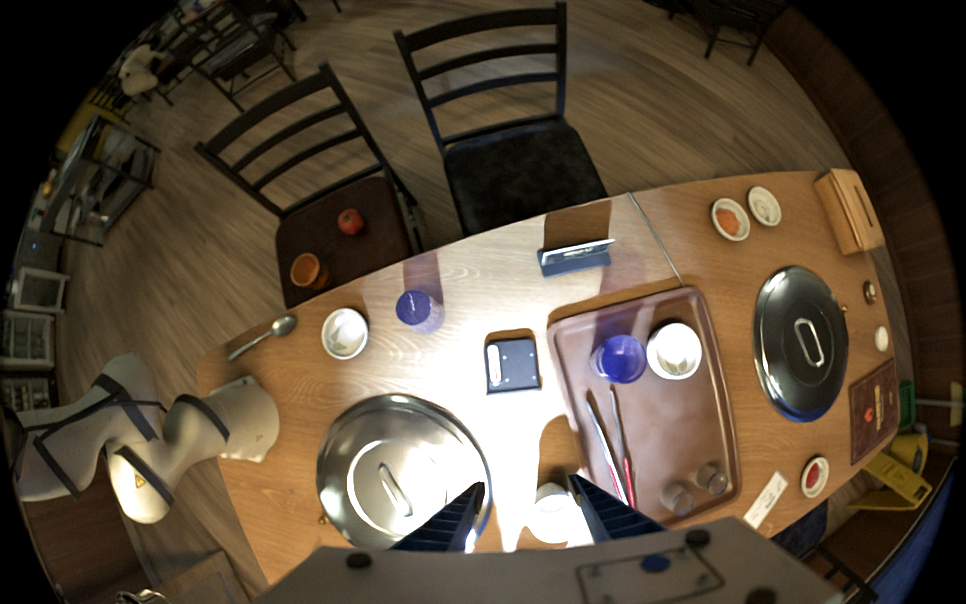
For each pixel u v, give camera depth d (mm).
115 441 305
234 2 1003
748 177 590
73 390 1733
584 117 1341
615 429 618
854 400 548
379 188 945
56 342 1816
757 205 577
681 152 1298
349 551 78
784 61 1144
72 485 198
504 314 640
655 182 1313
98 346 1660
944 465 658
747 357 595
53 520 823
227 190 1517
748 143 1256
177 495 1542
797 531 811
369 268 943
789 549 812
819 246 569
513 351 621
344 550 78
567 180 896
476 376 644
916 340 1032
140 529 1606
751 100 1241
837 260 562
